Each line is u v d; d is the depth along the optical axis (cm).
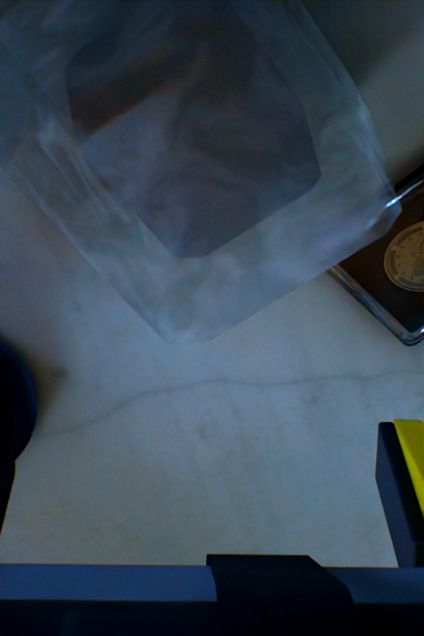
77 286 43.9
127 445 48.2
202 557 52.0
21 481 48.6
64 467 48.4
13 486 48.6
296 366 47.0
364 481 50.7
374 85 40.9
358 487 50.8
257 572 10.8
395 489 17.6
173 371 46.4
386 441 18.6
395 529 17.5
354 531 52.2
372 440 49.5
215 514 50.7
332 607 9.3
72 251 43.0
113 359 45.8
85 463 48.4
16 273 43.3
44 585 12.2
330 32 39.7
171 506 50.2
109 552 51.2
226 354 46.3
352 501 51.2
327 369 47.2
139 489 49.5
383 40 40.0
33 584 12.2
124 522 50.4
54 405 46.7
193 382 46.8
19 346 45.0
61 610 9.5
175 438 48.3
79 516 49.9
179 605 9.7
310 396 47.9
